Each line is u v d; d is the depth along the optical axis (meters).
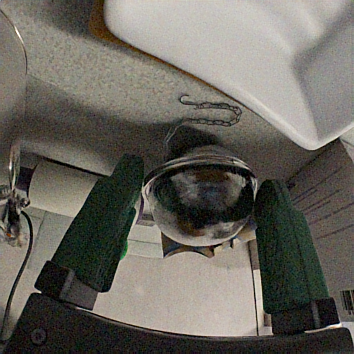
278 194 0.085
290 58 0.051
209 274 0.565
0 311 0.180
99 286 0.059
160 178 0.103
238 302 0.590
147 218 0.252
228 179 0.092
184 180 0.093
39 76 0.072
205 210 0.089
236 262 0.691
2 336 0.138
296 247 0.061
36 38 0.055
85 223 0.060
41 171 0.120
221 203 0.089
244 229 0.210
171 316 0.403
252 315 0.605
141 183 0.108
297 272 0.053
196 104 0.095
